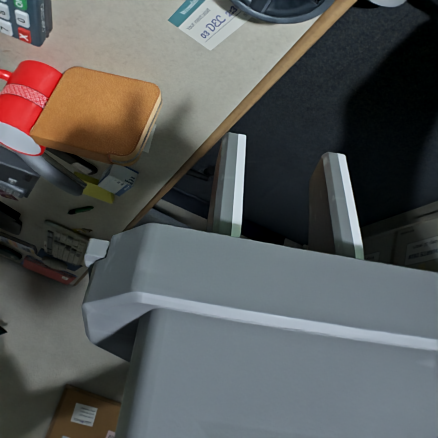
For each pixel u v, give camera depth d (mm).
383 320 119
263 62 434
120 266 125
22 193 976
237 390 105
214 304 115
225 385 105
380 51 1310
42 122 499
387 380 111
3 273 2244
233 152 172
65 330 2264
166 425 98
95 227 1169
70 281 2110
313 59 1431
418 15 1155
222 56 445
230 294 118
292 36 392
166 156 679
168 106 556
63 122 498
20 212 1293
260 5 334
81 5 441
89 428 2147
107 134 488
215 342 112
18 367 2138
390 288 125
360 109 1568
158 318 114
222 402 103
